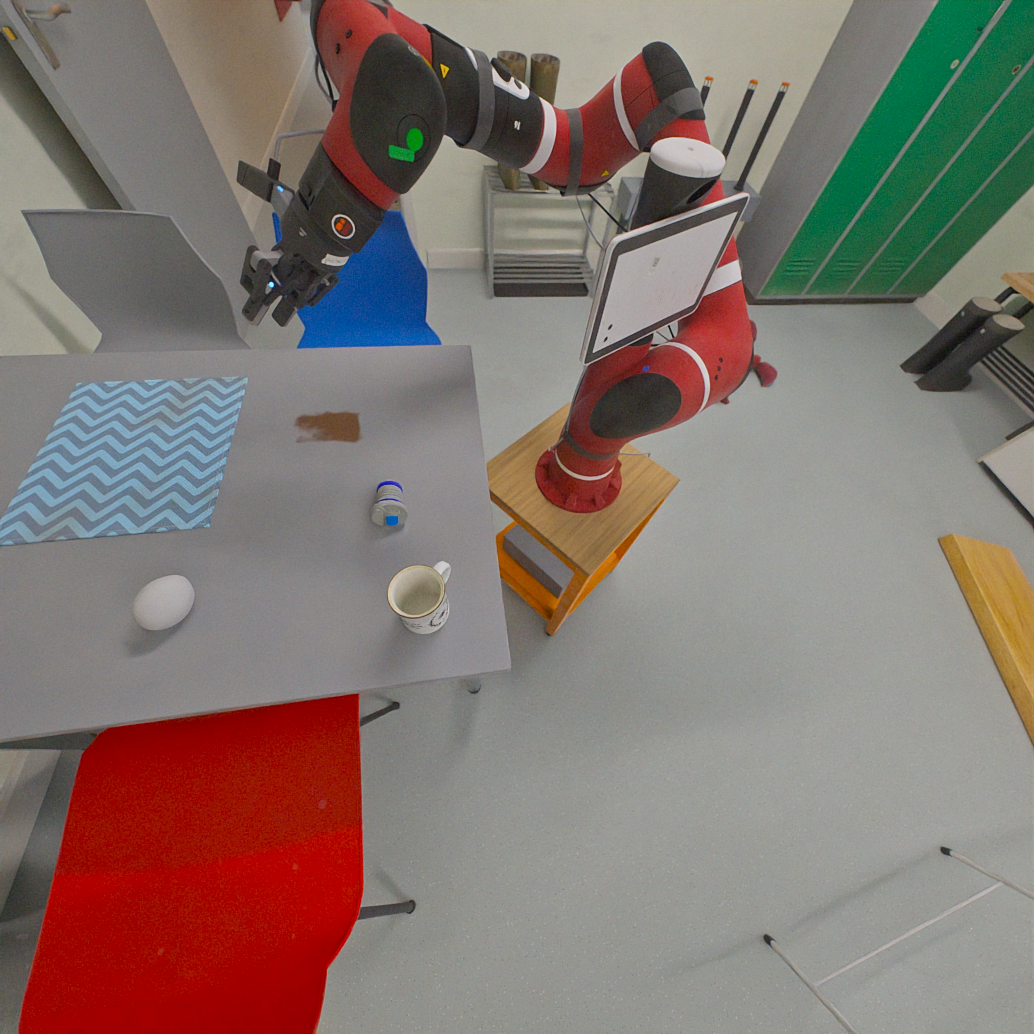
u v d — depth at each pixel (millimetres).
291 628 588
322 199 415
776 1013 935
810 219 2024
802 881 1062
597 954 962
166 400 781
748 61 1812
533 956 951
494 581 649
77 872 627
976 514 1747
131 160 1316
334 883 647
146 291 1128
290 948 605
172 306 1166
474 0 1556
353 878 646
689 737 1215
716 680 1306
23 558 609
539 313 2237
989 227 2196
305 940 609
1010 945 1029
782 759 1204
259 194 464
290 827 687
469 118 535
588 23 1647
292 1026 497
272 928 623
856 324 2430
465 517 705
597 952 963
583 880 1028
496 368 1981
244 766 726
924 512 1730
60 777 1051
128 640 562
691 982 950
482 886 1007
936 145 1817
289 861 665
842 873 1077
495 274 2228
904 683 1349
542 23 1630
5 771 964
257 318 521
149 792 691
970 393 2175
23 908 926
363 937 945
